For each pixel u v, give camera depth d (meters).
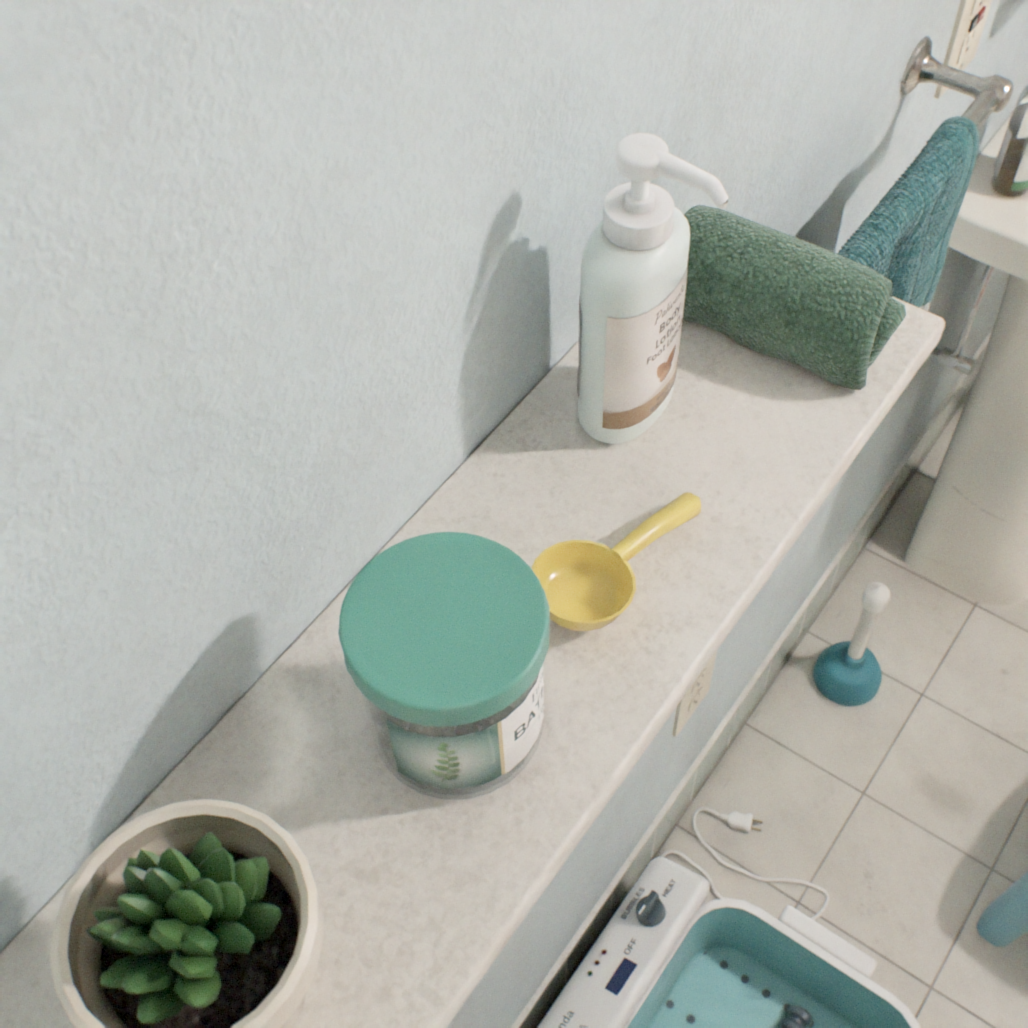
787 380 0.712
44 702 0.478
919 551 2.062
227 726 0.591
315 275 0.494
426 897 0.540
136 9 0.363
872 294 0.672
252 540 0.547
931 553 2.045
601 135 0.641
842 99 0.938
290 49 0.423
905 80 1.041
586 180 0.651
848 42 0.889
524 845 0.552
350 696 0.598
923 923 1.743
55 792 0.512
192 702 0.568
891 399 0.707
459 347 0.621
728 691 1.737
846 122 0.972
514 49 0.537
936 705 1.941
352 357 0.544
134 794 0.564
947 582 2.062
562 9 0.554
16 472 0.409
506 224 0.602
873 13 0.904
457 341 0.616
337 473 0.580
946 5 1.050
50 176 0.365
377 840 0.555
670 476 0.673
